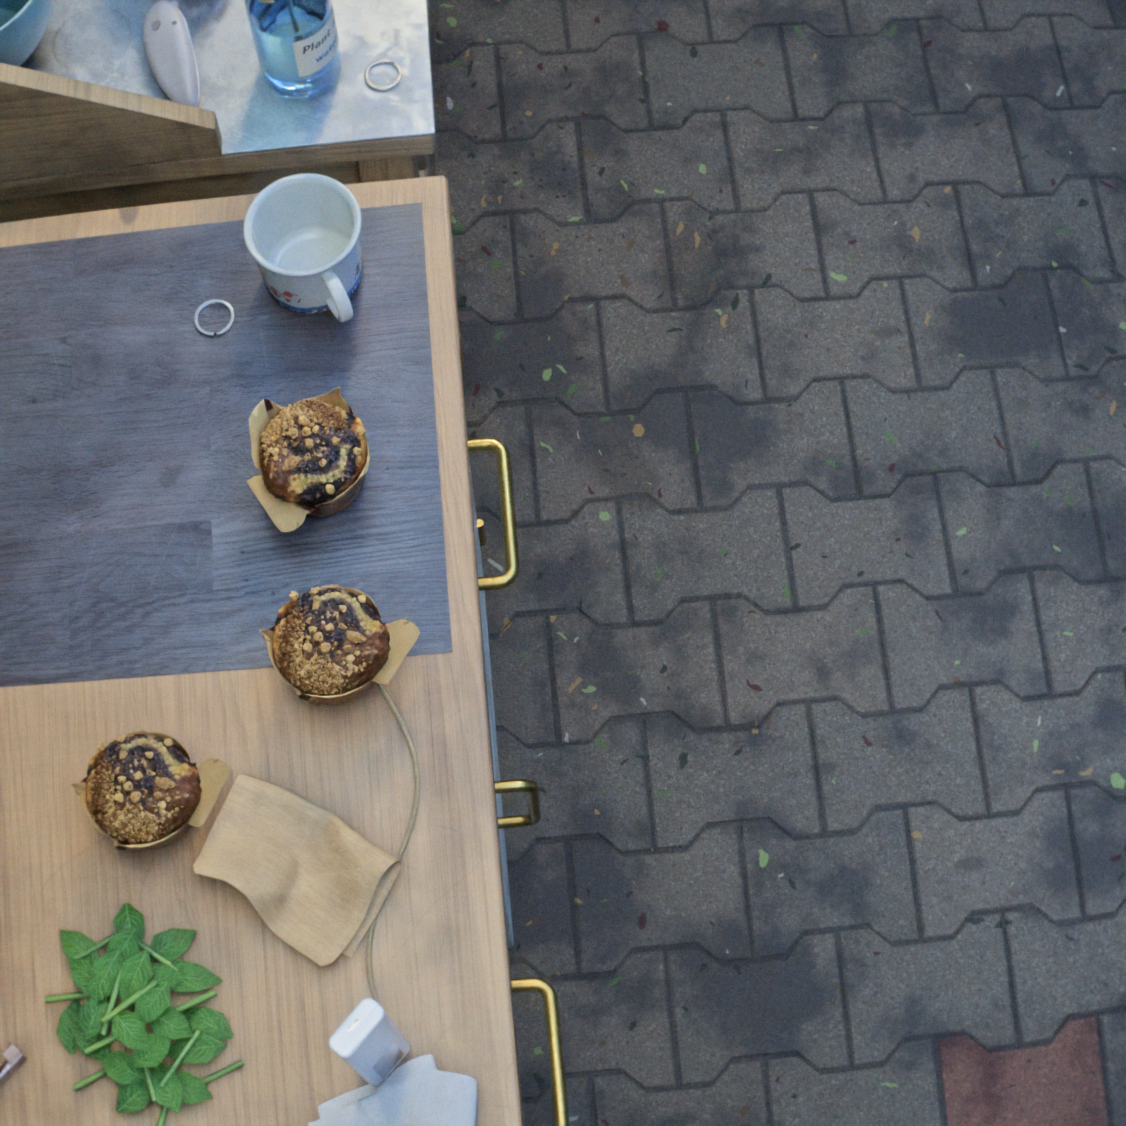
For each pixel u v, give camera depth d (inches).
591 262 101.19
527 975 87.75
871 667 93.04
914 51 106.15
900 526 95.74
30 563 57.21
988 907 88.68
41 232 61.45
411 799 54.60
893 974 87.59
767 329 99.69
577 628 93.90
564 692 92.73
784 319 99.90
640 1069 86.13
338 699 54.42
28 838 54.15
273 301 60.36
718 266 101.05
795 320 99.88
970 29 106.85
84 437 58.71
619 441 97.45
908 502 96.20
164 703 55.64
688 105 104.75
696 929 88.48
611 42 106.36
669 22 106.83
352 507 57.81
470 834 54.23
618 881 89.35
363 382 59.31
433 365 59.53
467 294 100.51
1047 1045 86.26
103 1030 51.31
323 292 58.70
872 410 98.00
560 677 93.01
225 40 66.03
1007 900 88.78
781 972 87.71
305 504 56.42
